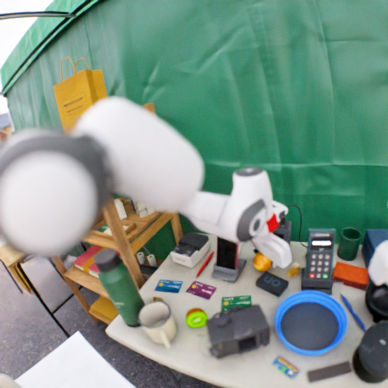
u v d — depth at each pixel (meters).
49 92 1.209
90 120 0.206
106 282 0.453
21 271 0.982
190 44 0.739
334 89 0.592
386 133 0.565
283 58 0.632
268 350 0.402
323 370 0.310
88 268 1.092
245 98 0.746
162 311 0.521
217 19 0.656
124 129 0.210
